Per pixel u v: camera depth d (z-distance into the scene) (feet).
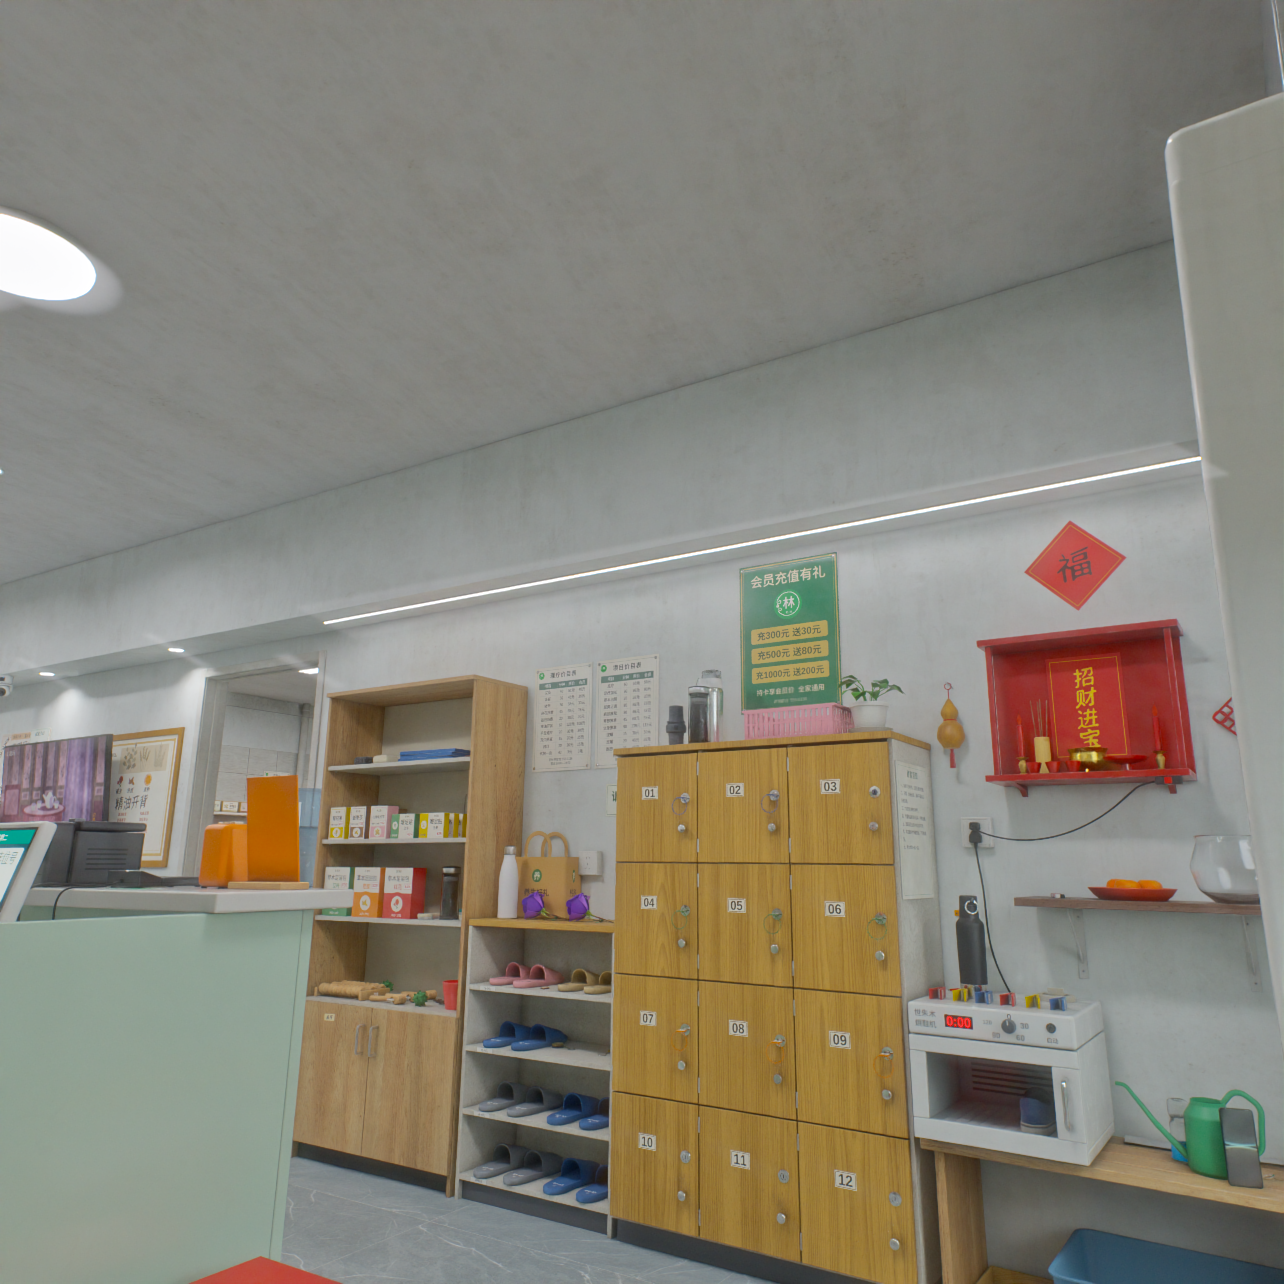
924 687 10.212
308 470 14.250
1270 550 2.584
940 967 9.471
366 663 15.075
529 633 13.370
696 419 11.426
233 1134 4.828
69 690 19.757
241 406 12.285
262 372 11.429
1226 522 2.652
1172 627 8.673
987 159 7.917
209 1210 4.689
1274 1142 7.952
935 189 8.260
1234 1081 8.162
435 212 8.599
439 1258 9.339
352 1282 8.819
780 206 8.475
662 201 8.422
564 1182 10.521
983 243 8.963
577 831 12.269
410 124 7.596
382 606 14.138
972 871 9.591
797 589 11.236
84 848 6.093
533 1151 11.026
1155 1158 7.843
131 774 17.912
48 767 18.596
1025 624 9.782
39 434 13.187
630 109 7.418
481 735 12.294
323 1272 9.033
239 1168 4.835
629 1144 9.712
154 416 12.599
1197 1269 7.985
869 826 8.932
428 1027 11.572
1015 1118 8.414
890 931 8.727
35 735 20.056
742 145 7.772
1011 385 9.437
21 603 19.693
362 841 12.950
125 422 12.785
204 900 4.881
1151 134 7.663
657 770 10.396
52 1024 4.212
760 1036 9.193
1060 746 9.335
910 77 7.112
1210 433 2.718
